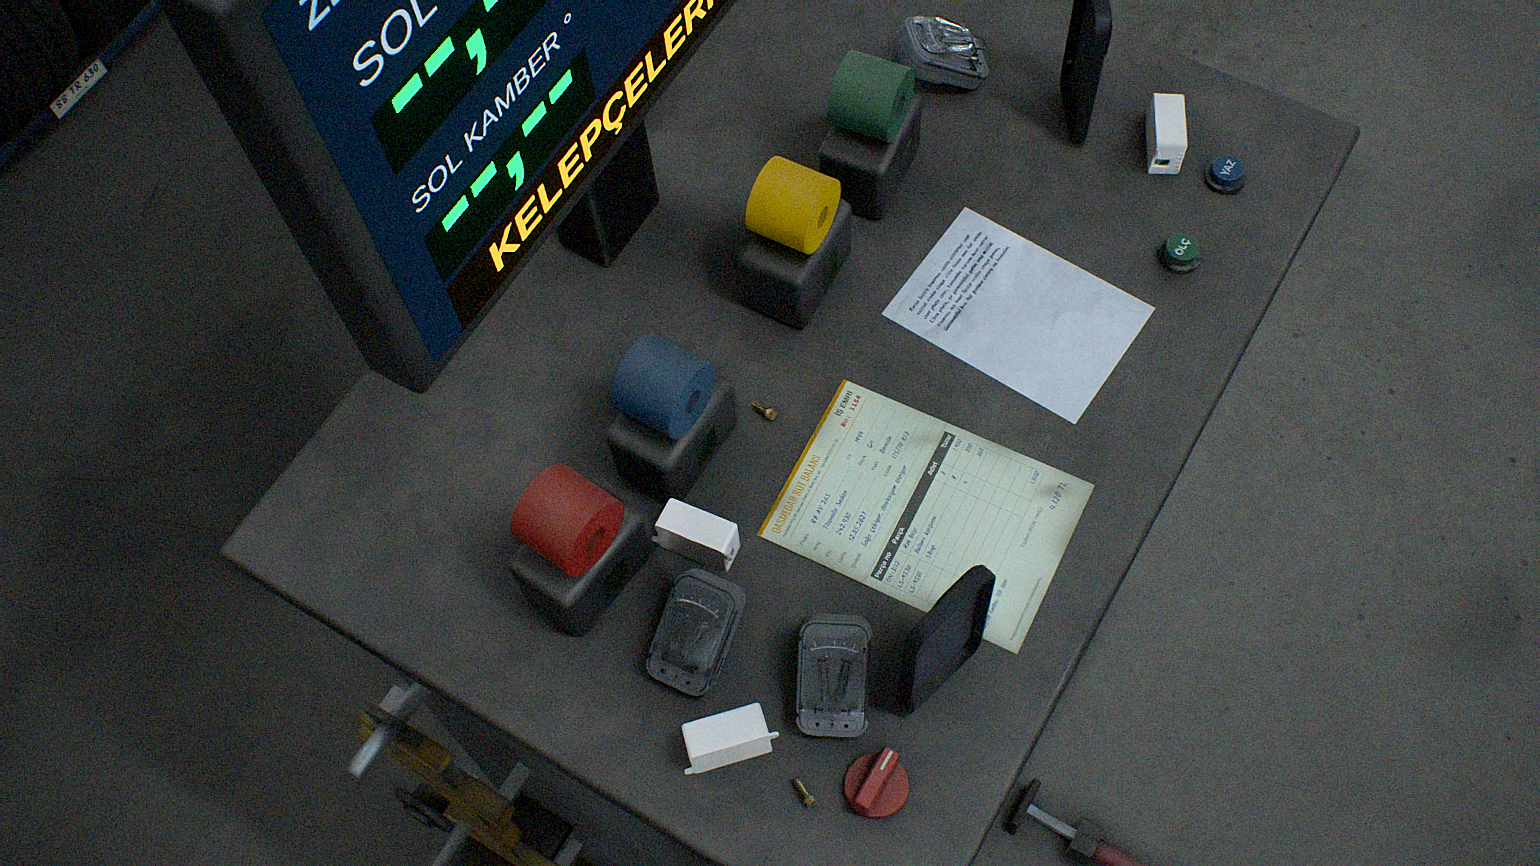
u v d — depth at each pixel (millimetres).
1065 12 1329
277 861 2035
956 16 1333
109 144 2630
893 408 1152
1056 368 1162
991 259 1211
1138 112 1273
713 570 1098
